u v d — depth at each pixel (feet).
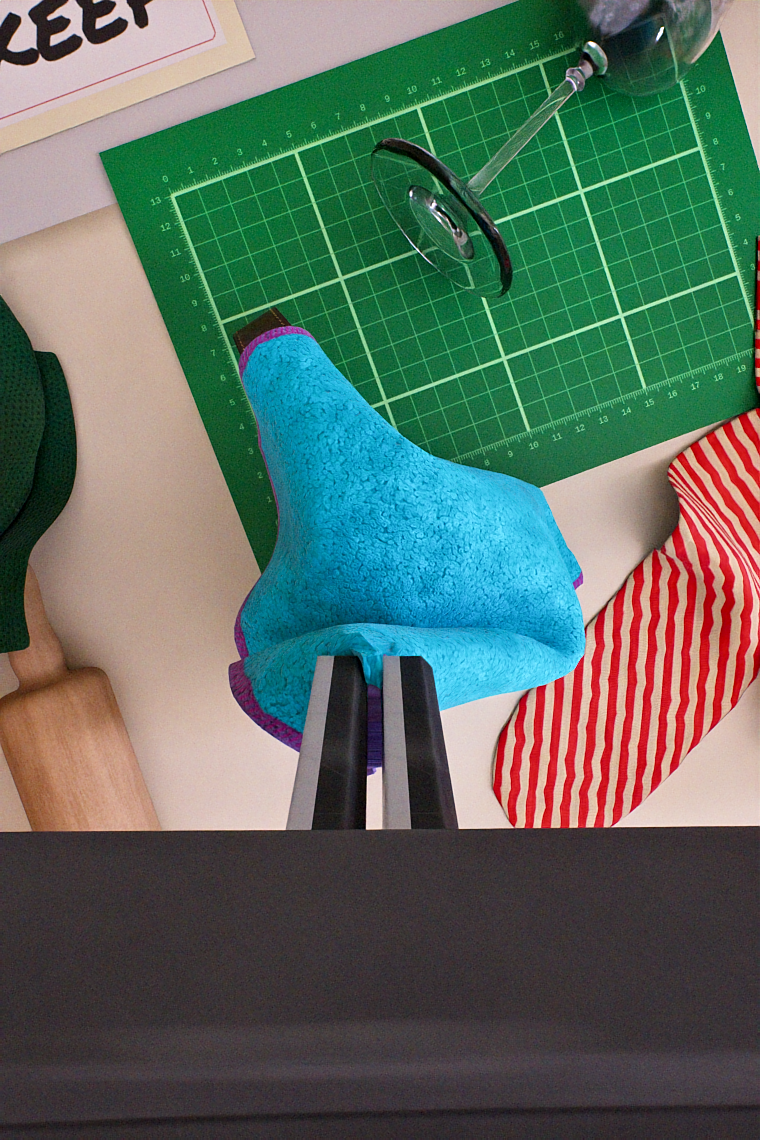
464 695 0.567
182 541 0.967
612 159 0.940
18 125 0.908
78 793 0.856
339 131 0.921
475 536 0.663
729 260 0.958
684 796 1.032
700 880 0.215
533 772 1.011
